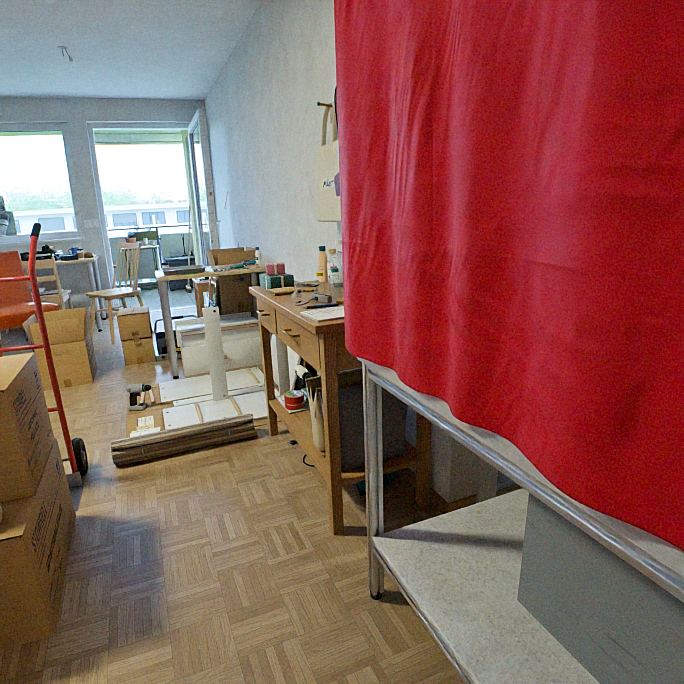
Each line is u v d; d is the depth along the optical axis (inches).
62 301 170.38
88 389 121.93
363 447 64.17
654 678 27.53
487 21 21.60
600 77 16.06
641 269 16.19
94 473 80.49
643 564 19.00
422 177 28.96
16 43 124.71
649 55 14.56
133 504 71.30
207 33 130.23
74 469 75.64
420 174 29.03
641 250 16.06
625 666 29.61
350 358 57.88
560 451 20.54
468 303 26.13
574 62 17.16
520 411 24.12
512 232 22.93
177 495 73.47
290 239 116.19
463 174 24.90
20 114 180.47
